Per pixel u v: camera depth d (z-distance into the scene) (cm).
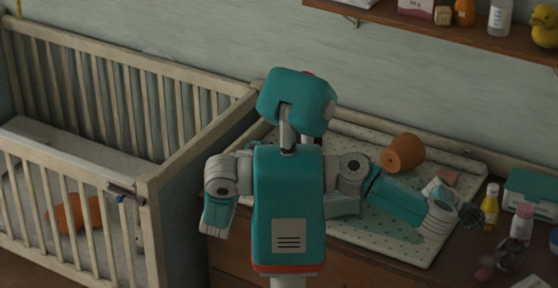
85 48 323.8
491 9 225.7
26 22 334.7
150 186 246.2
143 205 248.0
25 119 358.6
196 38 298.9
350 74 273.7
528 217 228.8
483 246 235.3
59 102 349.5
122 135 344.3
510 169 257.9
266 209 200.1
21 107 365.8
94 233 298.3
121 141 341.3
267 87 195.9
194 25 296.4
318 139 268.2
